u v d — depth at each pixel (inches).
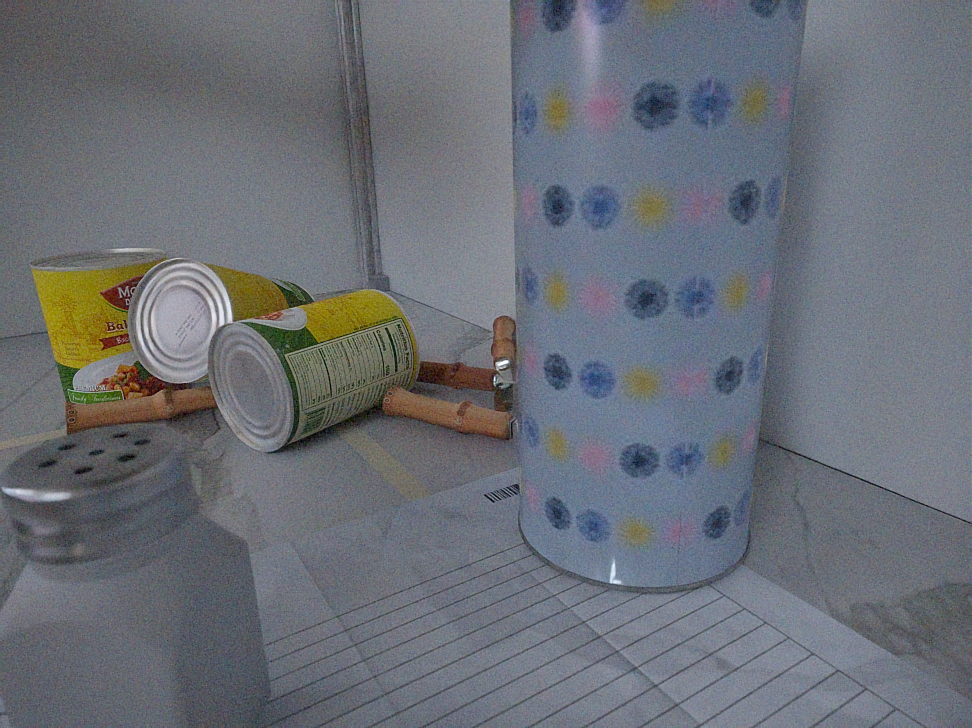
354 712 8.33
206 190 27.80
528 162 9.32
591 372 9.41
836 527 11.84
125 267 16.66
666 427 9.39
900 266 11.97
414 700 8.47
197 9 26.08
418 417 16.27
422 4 23.96
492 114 21.62
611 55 8.04
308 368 14.60
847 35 11.99
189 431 16.72
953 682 8.58
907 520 12.00
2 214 24.62
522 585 10.52
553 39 8.42
